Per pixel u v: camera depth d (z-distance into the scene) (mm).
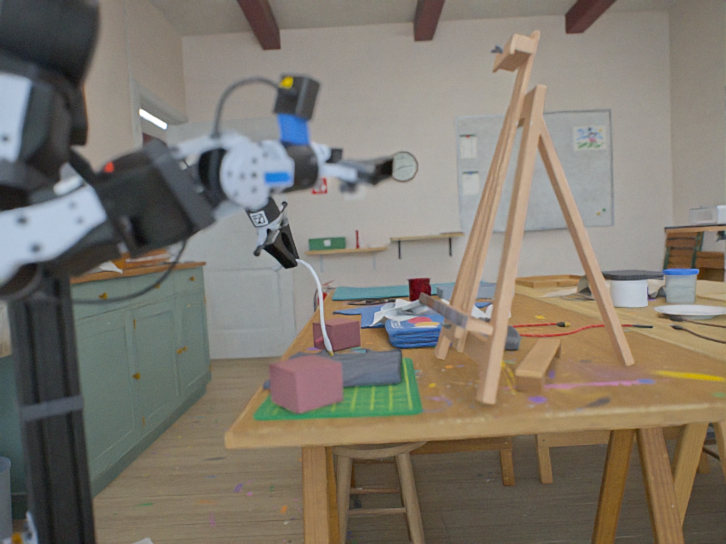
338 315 1538
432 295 1951
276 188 504
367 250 4174
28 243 376
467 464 2080
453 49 4357
